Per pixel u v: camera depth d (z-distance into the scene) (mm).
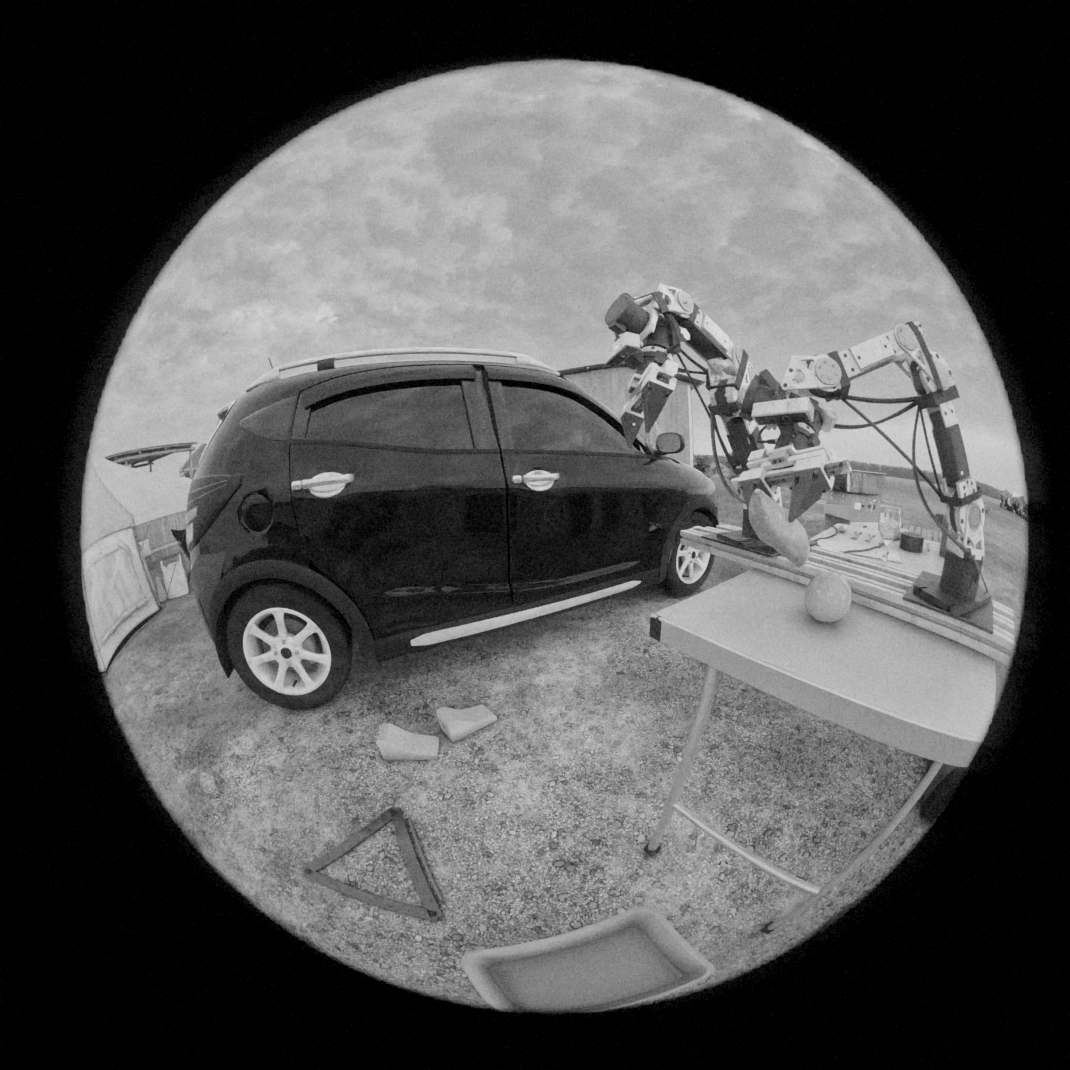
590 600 1886
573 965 287
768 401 393
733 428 665
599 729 1174
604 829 734
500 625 1616
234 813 473
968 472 225
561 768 990
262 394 1027
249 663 996
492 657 1726
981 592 231
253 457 971
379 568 1269
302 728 1042
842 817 504
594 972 256
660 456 2056
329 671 1206
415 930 352
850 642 348
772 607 498
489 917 442
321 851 519
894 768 551
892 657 283
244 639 982
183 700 880
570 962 298
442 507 1351
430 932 358
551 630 2013
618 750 1056
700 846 616
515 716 1269
